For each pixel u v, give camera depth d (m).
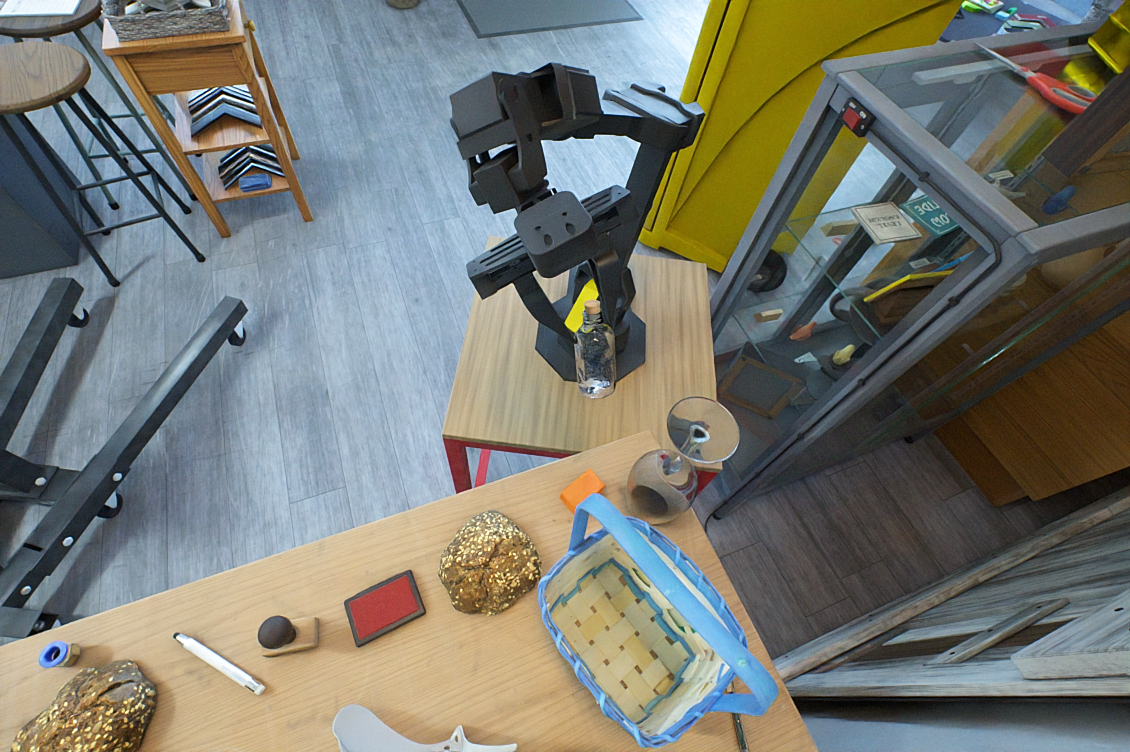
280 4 2.971
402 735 0.539
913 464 1.718
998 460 1.595
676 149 0.611
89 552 1.394
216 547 1.424
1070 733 0.523
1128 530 1.089
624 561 0.610
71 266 1.888
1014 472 1.560
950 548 1.577
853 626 1.235
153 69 1.508
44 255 1.821
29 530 1.412
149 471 1.520
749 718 0.570
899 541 1.577
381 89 2.608
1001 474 1.609
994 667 0.639
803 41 1.389
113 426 1.583
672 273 1.087
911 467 1.712
